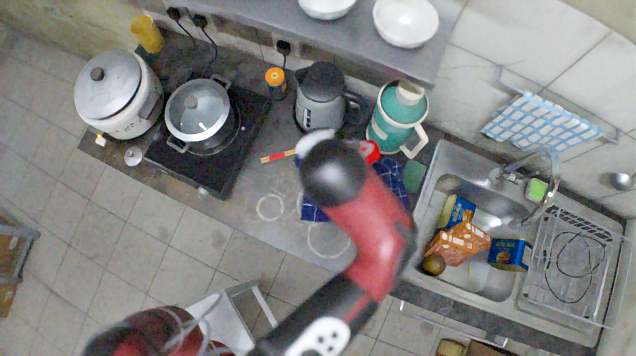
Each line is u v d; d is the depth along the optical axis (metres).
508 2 0.515
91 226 1.761
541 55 0.586
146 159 0.969
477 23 0.596
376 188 0.440
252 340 1.036
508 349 1.392
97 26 1.391
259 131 1.056
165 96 1.086
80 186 1.818
